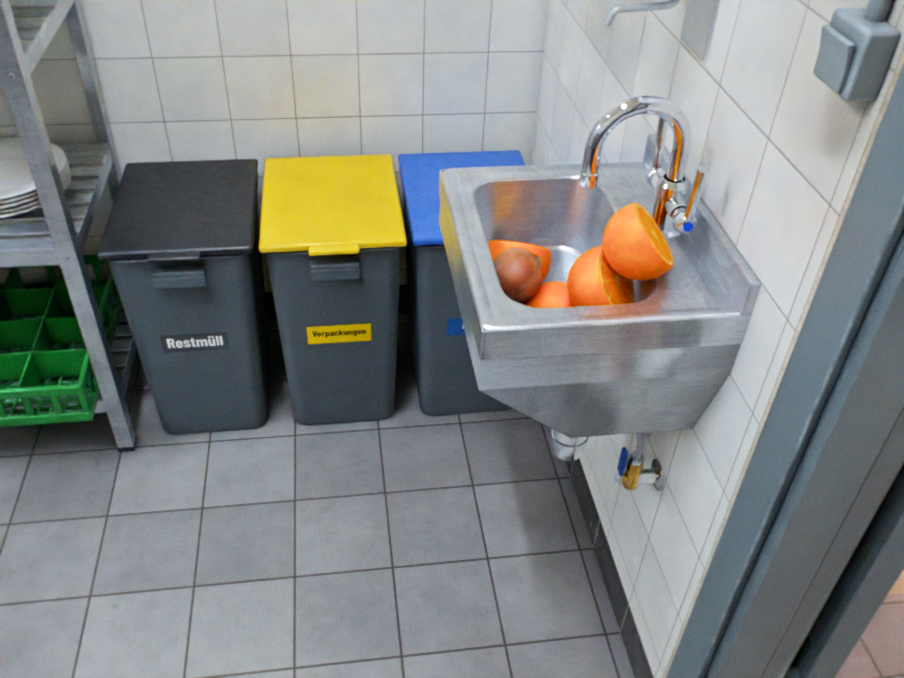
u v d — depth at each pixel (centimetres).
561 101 184.2
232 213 177.2
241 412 199.4
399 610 167.7
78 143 194.4
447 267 179.0
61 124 192.4
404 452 200.1
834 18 78.7
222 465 195.0
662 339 105.6
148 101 191.8
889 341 81.8
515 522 185.4
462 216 120.1
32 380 183.6
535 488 193.1
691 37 116.0
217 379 191.4
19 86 140.7
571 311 104.2
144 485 189.6
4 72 138.9
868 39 74.4
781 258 97.1
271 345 228.1
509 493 191.7
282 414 208.3
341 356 191.8
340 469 195.3
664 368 109.2
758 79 99.8
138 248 166.1
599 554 176.3
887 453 95.8
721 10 107.9
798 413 93.0
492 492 191.7
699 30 113.4
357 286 179.1
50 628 162.1
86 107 190.7
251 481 191.6
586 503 183.7
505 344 102.5
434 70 196.3
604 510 171.2
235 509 185.4
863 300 80.8
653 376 109.9
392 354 194.4
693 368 110.0
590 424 119.5
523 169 131.4
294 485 191.2
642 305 105.7
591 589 173.0
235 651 159.8
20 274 215.8
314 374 194.4
